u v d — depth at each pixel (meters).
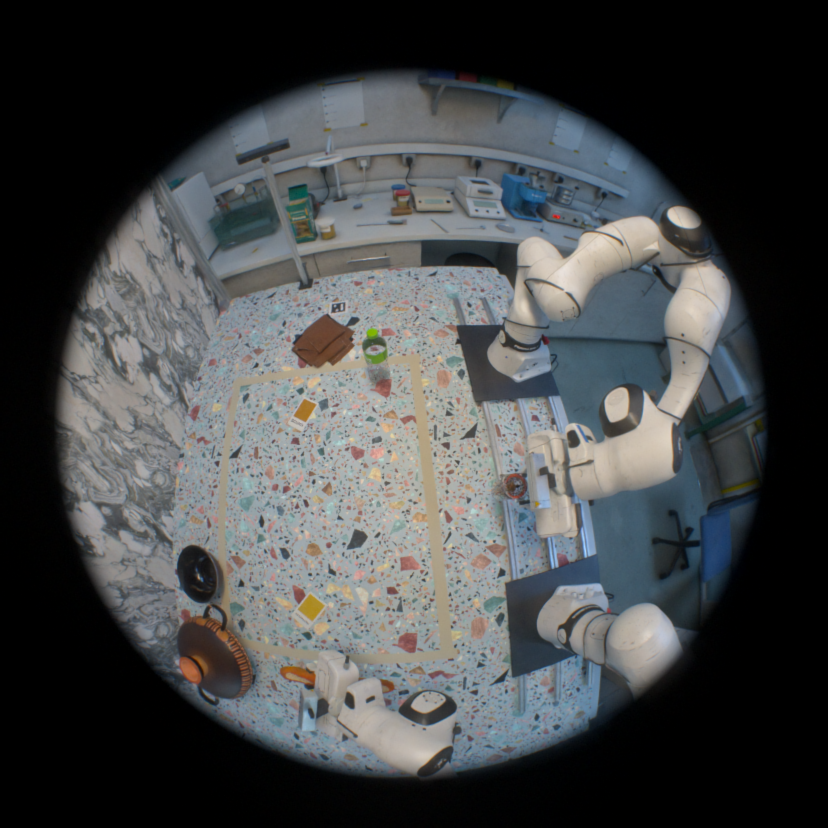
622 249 0.337
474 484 0.670
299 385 0.781
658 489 1.384
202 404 0.758
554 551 0.576
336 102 0.615
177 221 0.511
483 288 0.964
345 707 0.248
